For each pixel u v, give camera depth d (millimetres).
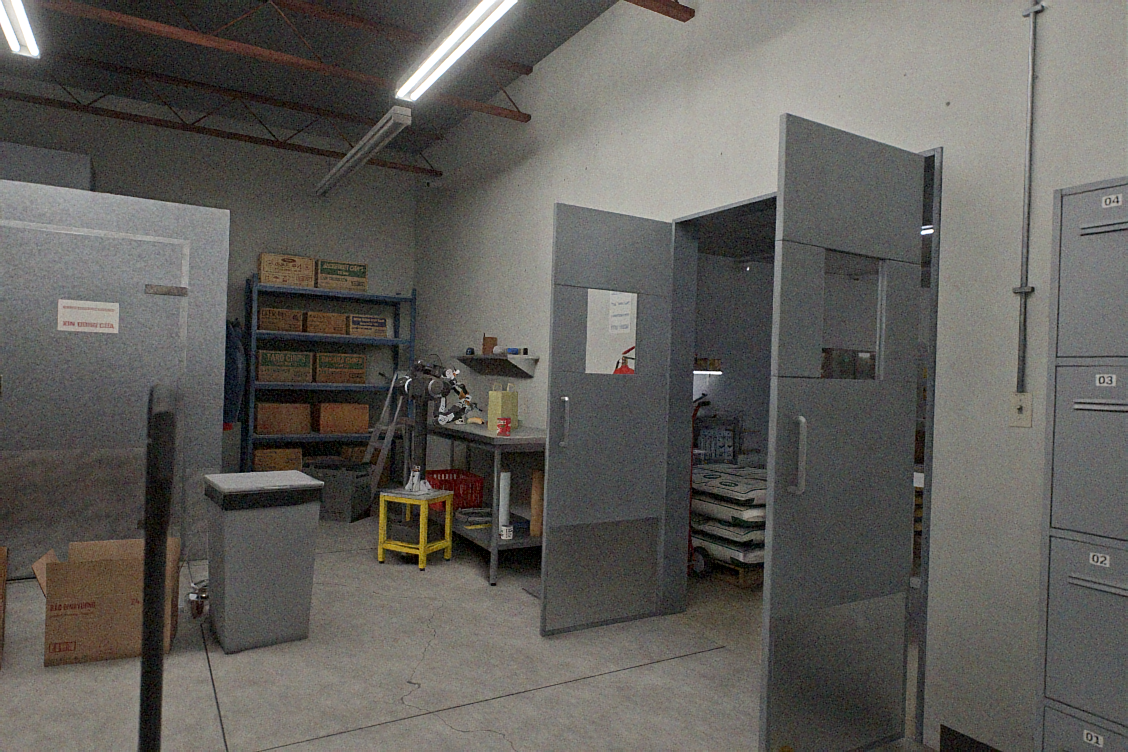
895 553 2479
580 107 4682
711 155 3571
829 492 2295
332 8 4531
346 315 7189
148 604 1152
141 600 3047
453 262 6560
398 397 7482
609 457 3558
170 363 4399
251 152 6709
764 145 3264
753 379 10133
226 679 2857
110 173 6139
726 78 3493
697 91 3677
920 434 6531
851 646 2364
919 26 2617
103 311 4215
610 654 3248
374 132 4956
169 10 4626
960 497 2437
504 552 5042
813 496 2256
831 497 2301
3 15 3352
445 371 4991
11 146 4695
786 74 3162
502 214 5675
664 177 3894
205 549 4592
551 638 3421
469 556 4900
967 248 2440
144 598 1155
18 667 2904
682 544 3860
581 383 3464
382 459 6341
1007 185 2332
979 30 2425
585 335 3471
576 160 4707
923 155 2520
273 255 6356
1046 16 2244
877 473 2420
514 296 5448
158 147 6319
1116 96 2075
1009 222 2323
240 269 6679
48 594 2916
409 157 7493
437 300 6895
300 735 2442
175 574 3376
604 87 4439
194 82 5765
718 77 3543
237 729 2468
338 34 4880
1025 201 2264
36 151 4763
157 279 4354
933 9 2571
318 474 6178
